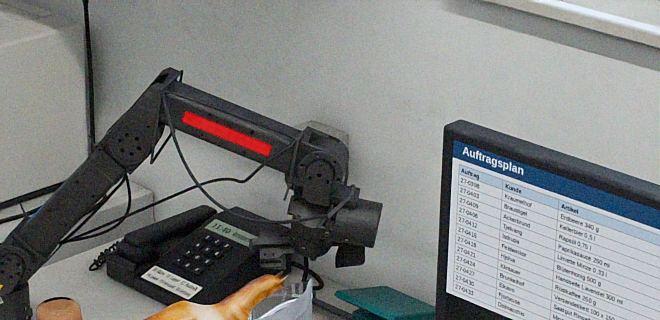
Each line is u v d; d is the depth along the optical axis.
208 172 2.739
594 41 2.134
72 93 2.805
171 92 2.194
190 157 2.761
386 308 2.346
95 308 2.494
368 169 2.480
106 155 2.266
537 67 2.209
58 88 2.780
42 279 2.579
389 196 2.464
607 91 2.140
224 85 2.654
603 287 1.906
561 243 1.932
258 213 2.679
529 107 2.237
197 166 2.754
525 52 2.216
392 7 2.360
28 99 2.741
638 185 1.850
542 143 2.238
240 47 2.604
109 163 2.269
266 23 2.548
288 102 2.561
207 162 2.734
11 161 2.751
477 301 2.049
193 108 2.222
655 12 2.105
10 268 2.337
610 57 2.123
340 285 2.577
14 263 2.333
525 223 1.962
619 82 2.123
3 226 2.708
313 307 2.509
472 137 1.985
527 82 2.228
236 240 2.563
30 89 2.738
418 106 2.376
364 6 2.397
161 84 2.218
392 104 2.410
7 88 2.703
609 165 2.170
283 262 2.403
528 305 1.993
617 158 2.158
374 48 2.406
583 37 2.144
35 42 2.719
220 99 2.256
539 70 2.208
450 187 2.030
